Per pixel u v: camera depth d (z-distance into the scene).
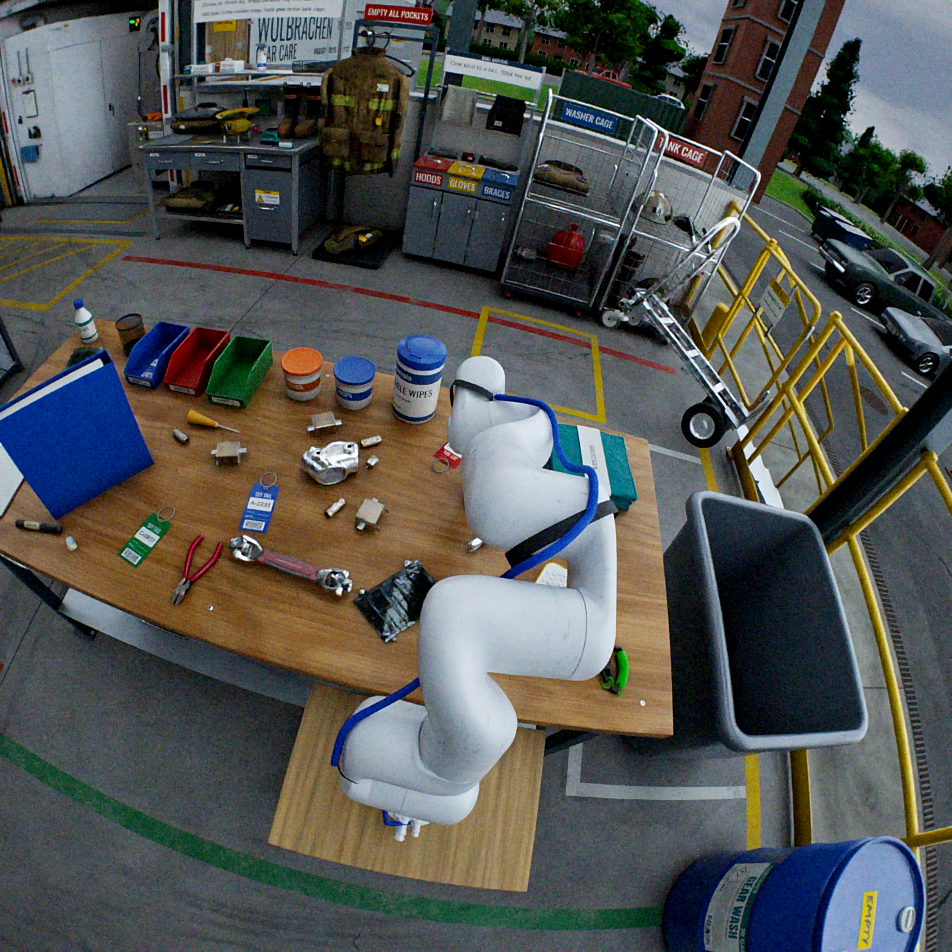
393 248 3.611
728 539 1.544
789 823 1.344
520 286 3.240
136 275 2.894
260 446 1.042
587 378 2.901
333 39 5.303
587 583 0.415
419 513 1.007
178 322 2.604
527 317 3.238
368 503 0.962
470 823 0.708
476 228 3.208
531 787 0.765
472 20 2.555
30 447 0.677
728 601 1.776
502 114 2.846
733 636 1.681
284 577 0.857
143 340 1.109
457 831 0.696
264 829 1.163
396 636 0.827
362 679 0.765
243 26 3.254
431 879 0.633
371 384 1.138
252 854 1.101
